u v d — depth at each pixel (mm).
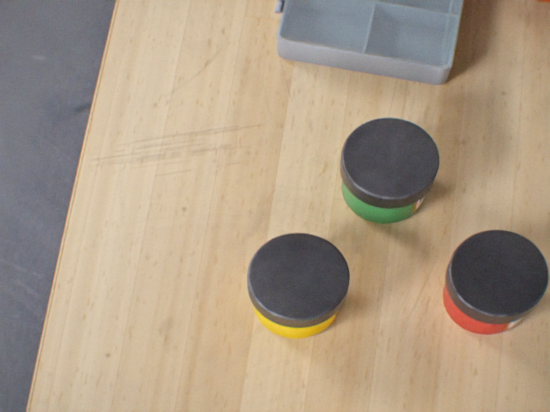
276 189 992
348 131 1012
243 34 1044
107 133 1009
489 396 932
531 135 1012
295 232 979
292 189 993
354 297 960
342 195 991
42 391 930
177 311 954
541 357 943
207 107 1019
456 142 1009
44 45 2015
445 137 1011
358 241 977
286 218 983
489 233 912
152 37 1042
